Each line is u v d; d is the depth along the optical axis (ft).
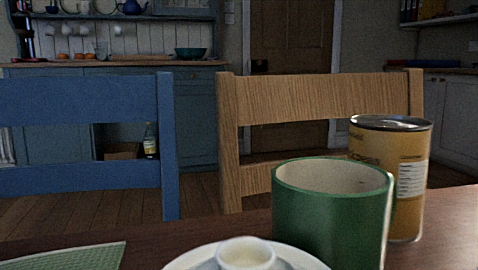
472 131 8.548
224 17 9.882
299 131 11.232
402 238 1.055
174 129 1.869
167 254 1.005
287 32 10.456
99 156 8.868
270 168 1.822
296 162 0.876
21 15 7.332
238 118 1.726
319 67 10.950
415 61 10.606
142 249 1.033
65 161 8.168
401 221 1.042
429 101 9.840
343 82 1.925
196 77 8.548
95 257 0.971
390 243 1.055
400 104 2.003
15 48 8.715
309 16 10.557
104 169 1.868
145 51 9.406
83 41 8.968
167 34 9.461
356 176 0.859
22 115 1.769
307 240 0.687
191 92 8.566
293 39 10.542
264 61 10.361
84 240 1.085
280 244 0.686
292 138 11.220
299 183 0.892
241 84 1.720
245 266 0.556
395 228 1.046
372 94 1.970
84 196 7.721
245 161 10.195
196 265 0.608
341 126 11.589
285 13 10.347
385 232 0.719
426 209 1.291
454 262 0.959
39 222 6.507
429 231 1.129
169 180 1.880
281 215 0.727
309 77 1.865
